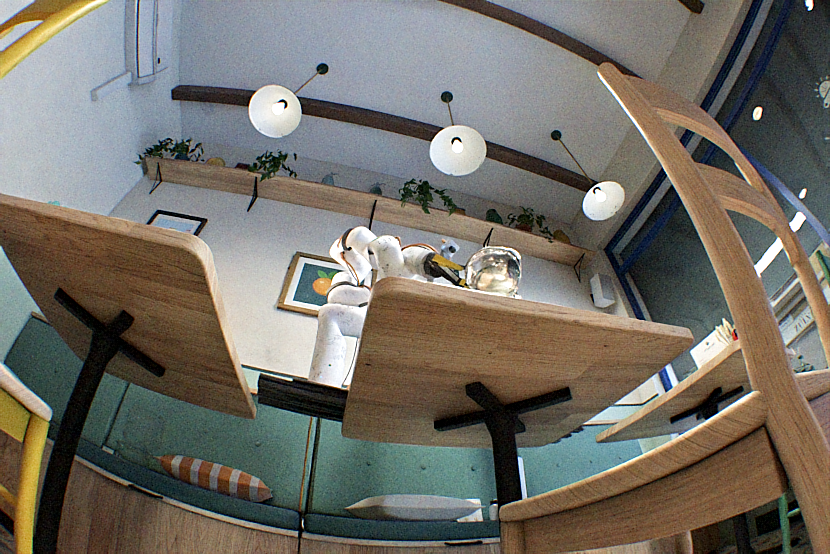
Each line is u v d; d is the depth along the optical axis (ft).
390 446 4.238
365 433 2.924
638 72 6.782
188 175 6.531
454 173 5.806
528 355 1.911
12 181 2.331
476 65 7.084
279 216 6.930
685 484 0.523
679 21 5.491
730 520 3.121
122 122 4.983
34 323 3.083
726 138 0.979
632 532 0.608
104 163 4.802
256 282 5.639
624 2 5.490
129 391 3.365
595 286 7.933
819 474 0.218
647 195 7.568
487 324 1.675
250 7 5.631
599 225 9.046
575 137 8.359
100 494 1.648
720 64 4.864
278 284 5.766
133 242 1.233
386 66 7.090
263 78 7.024
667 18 5.523
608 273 8.364
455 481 4.080
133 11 3.522
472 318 1.637
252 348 4.803
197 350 1.915
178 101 6.990
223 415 3.761
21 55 0.348
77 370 3.110
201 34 5.855
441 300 1.538
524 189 9.646
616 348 1.915
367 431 2.878
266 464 3.516
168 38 4.728
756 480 0.355
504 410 2.351
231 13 5.640
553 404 2.325
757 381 0.424
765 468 0.346
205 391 2.422
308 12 5.958
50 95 2.613
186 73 6.526
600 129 8.119
